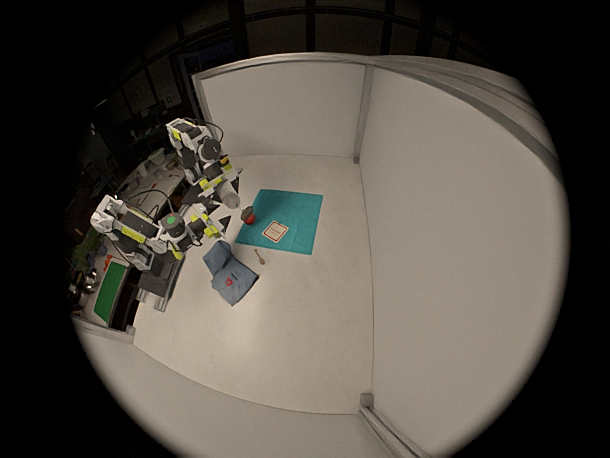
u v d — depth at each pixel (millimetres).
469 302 165
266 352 498
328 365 477
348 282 644
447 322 200
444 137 225
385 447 168
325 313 579
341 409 387
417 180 340
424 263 299
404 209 410
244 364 468
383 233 568
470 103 143
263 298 607
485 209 152
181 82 1933
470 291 167
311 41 1581
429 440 118
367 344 512
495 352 99
